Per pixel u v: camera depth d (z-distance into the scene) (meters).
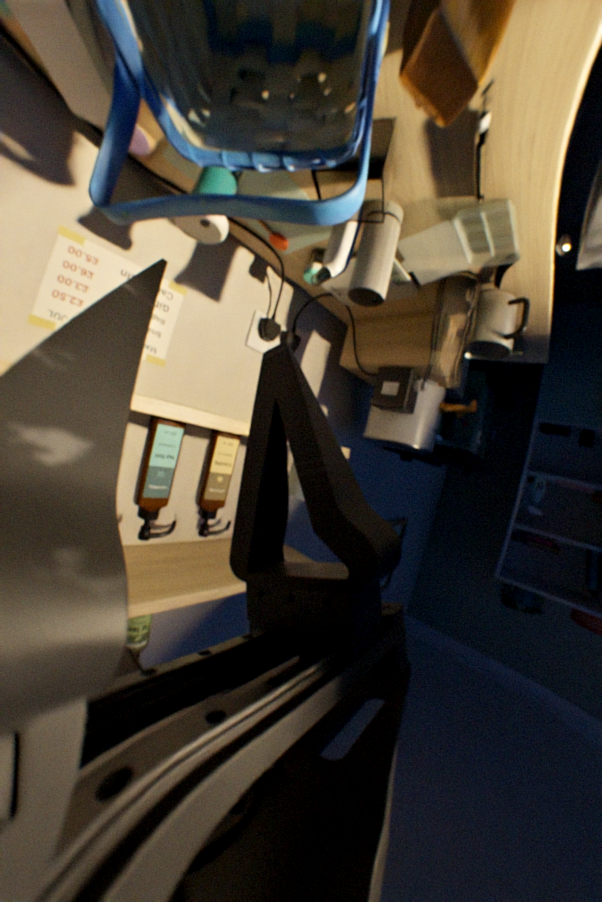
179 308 0.488
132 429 0.474
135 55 0.170
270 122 0.221
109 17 0.156
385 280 0.362
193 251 0.482
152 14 0.175
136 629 0.372
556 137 0.230
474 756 0.976
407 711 1.154
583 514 1.376
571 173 0.786
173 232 0.448
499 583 1.615
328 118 0.212
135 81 0.174
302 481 0.080
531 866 0.753
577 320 1.300
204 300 0.521
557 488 1.483
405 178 0.312
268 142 0.228
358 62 0.185
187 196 0.158
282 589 0.080
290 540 0.845
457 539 1.831
